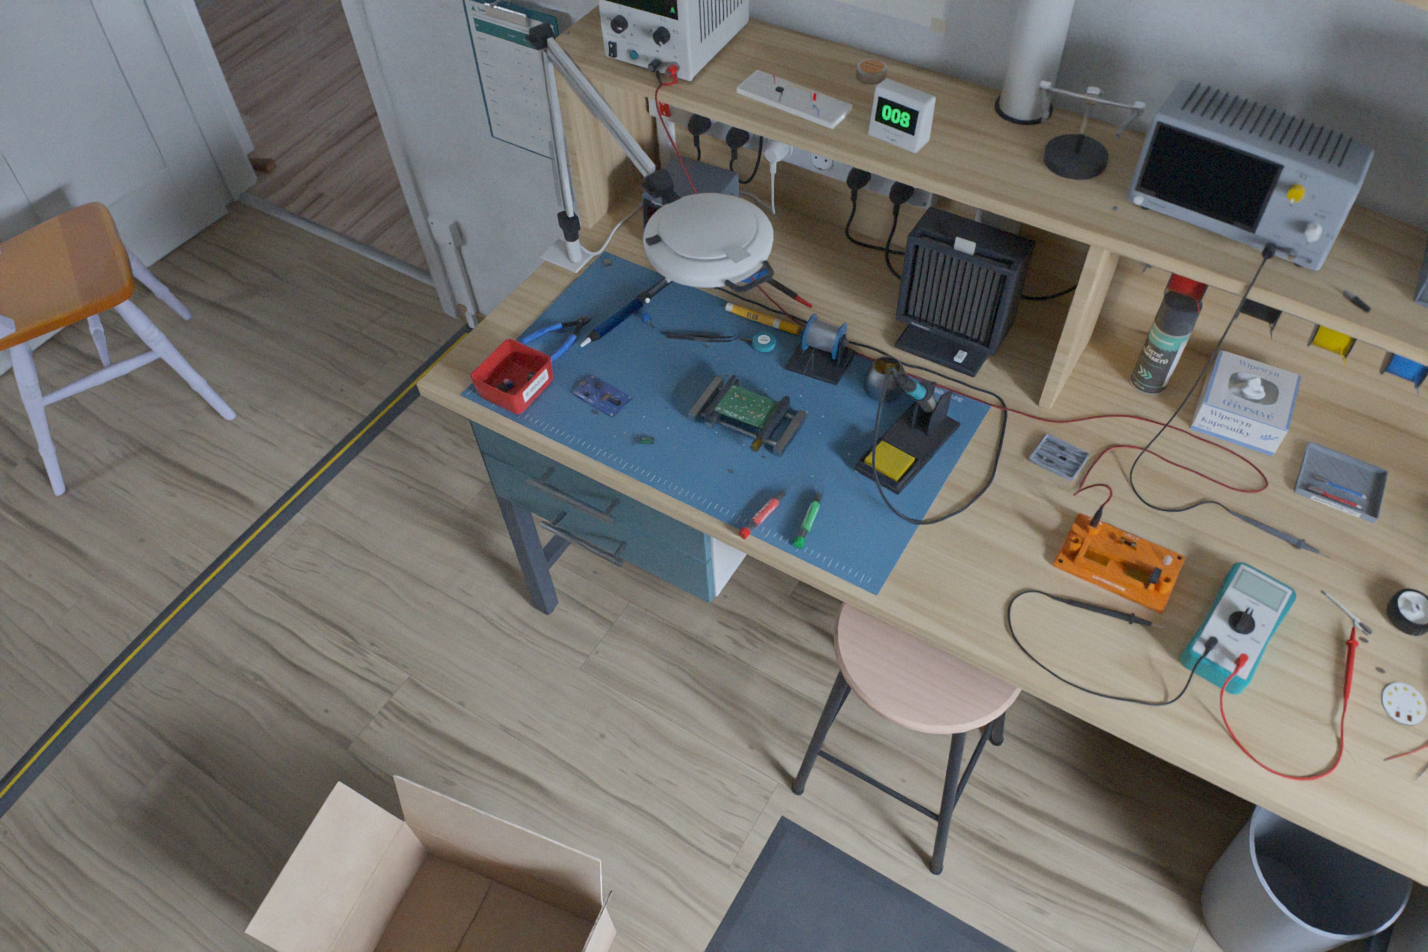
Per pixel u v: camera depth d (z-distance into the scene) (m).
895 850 1.978
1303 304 1.232
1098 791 2.035
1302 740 1.272
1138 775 2.052
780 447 1.547
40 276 2.368
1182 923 1.881
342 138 3.406
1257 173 1.207
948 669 1.628
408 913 1.925
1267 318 1.331
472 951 1.886
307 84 3.609
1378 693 1.304
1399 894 1.606
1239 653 1.305
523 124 2.123
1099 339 1.689
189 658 2.267
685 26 1.465
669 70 1.510
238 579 2.387
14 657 2.276
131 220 2.924
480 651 2.257
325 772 2.103
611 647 2.252
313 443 2.625
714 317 1.744
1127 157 1.408
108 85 2.686
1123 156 1.410
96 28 2.578
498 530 2.448
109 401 2.734
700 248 1.297
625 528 1.693
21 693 2.222
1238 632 1.319
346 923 1.759
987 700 1.596
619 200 1.939
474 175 2.392
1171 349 1.534
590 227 1.890
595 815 2.034
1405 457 1.529
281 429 2.656
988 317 1.579
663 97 1.541
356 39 2.245
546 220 2.367
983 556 1.445
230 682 2.230
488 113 2.158
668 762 2.093
